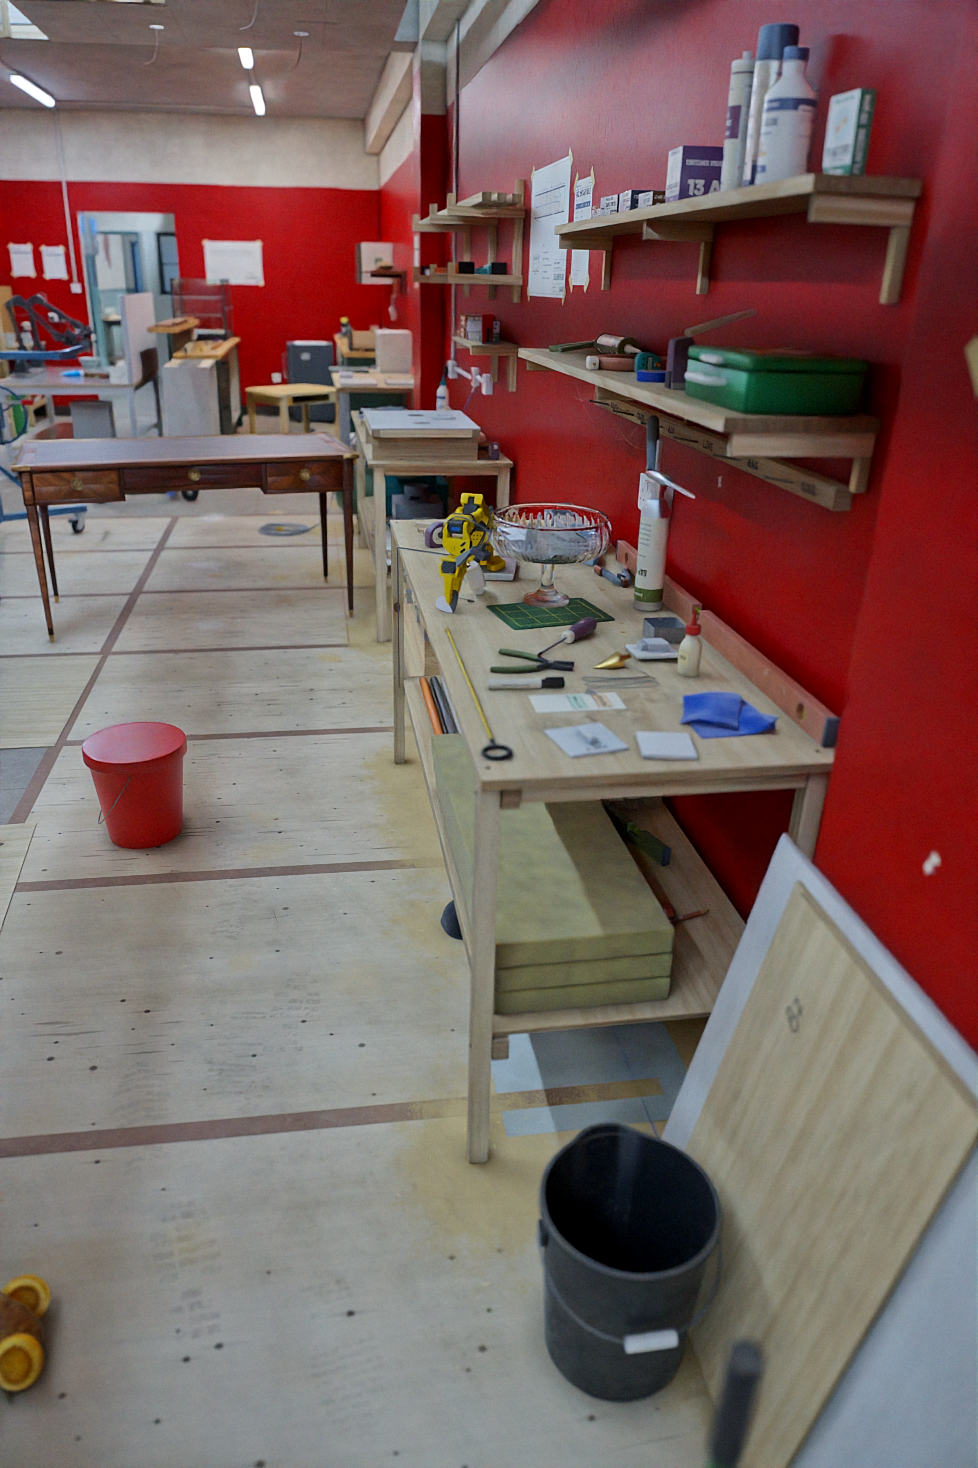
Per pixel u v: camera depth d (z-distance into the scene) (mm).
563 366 2363
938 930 1162
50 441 4635
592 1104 1975
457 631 2105
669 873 2197
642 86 2455
